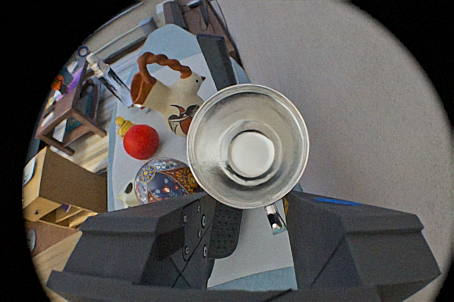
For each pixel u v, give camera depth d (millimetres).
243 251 261
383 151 260
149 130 319
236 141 174
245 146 174
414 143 198
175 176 209
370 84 232
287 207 126
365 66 226
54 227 1519
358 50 224
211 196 121
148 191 200
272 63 601
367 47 205
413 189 225
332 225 58
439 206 187
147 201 205
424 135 179
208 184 129
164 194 203
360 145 314
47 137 1466
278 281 242
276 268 246
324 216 65
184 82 254
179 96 263
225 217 233
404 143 215
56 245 356
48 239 1495
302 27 329
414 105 177
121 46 2197
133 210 65
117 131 399
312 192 724
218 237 226
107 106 1890
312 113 460
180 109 273
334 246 56
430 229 211
